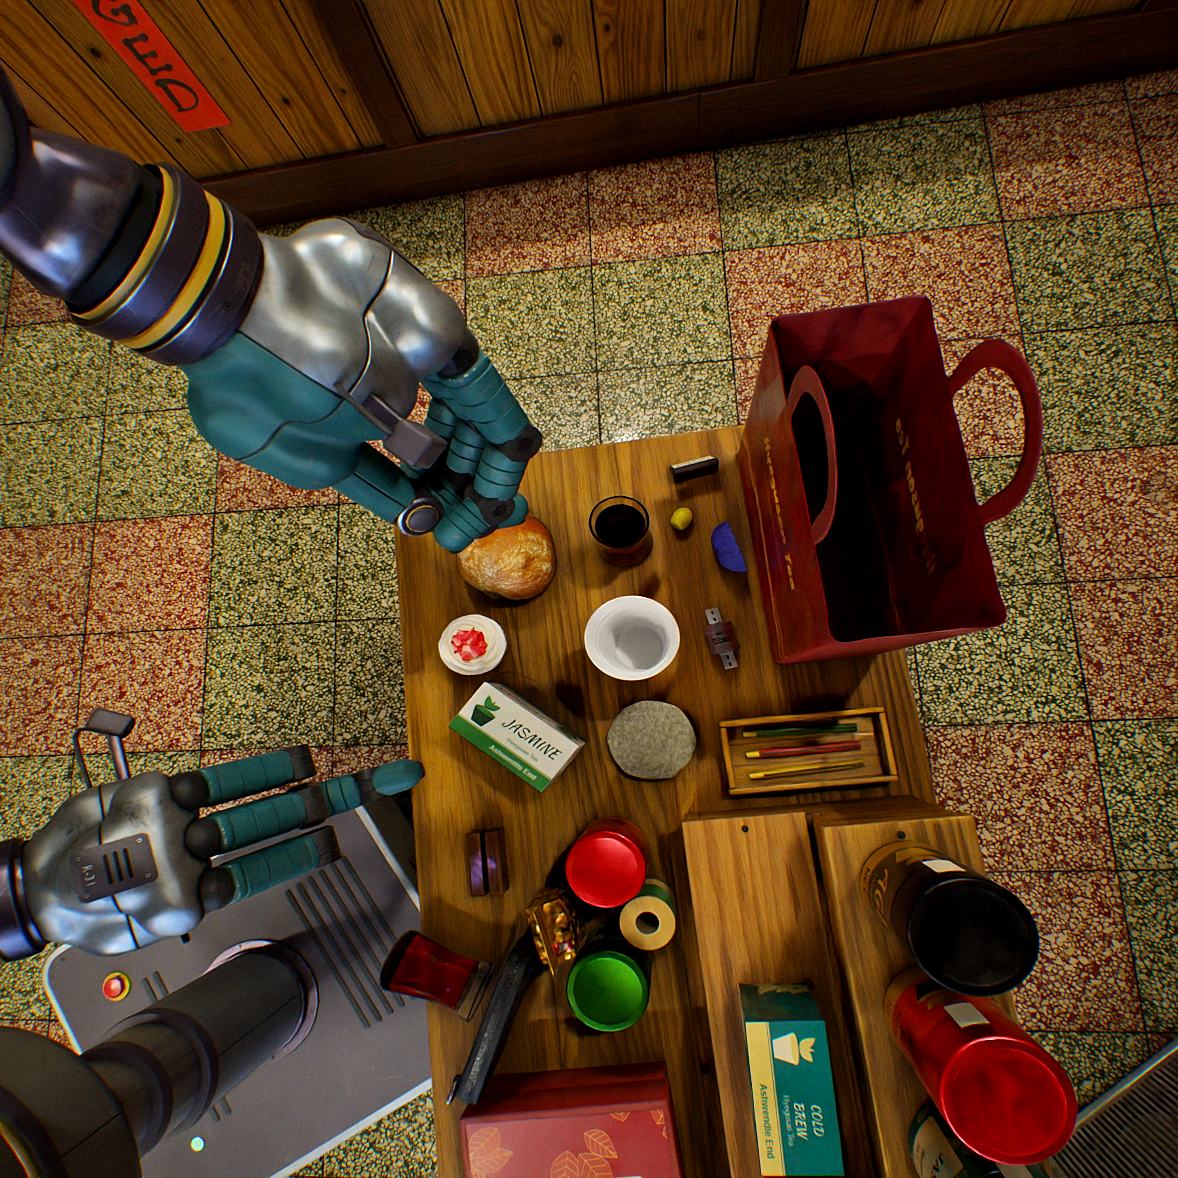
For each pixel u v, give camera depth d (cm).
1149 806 123.7
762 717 62.8
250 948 108.7
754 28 128.4
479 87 134.7
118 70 124.4
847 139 154.5
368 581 148.4
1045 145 148.9
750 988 53.4
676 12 123.8
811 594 44.7
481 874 63.1
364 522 151.0
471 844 63.7
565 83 135.7
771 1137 46.4
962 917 38.0
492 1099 57.0
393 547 149.2
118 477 160.1
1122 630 129.6
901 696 63.6
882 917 43.1
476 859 63.4
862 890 47.4
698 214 155.3
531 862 64.7
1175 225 142.4
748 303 150.1
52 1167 56.5
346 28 119.2
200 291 27.4
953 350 143.0
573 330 153.7
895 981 46.5
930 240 147.9
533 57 129.7
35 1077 61.4
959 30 132.9
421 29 122.4
